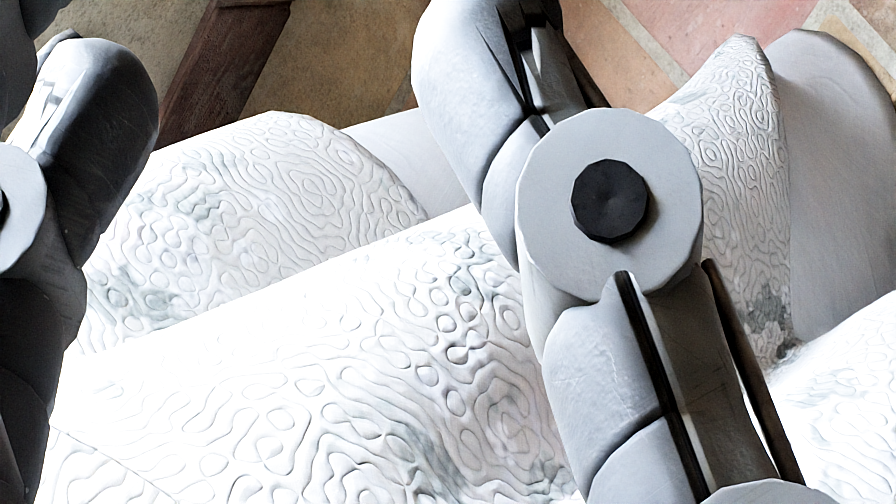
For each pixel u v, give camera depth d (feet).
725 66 2.794
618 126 0.433
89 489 1.394
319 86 4.166
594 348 0.405
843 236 2.883
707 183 2.408
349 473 1.440
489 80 0.451
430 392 1.612
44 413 0.441
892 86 3.217
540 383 1.781
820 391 1.739
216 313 1.694
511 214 0.442
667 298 0.411
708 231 2.326
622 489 0.390
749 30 3.400
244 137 2.532
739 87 2.718
